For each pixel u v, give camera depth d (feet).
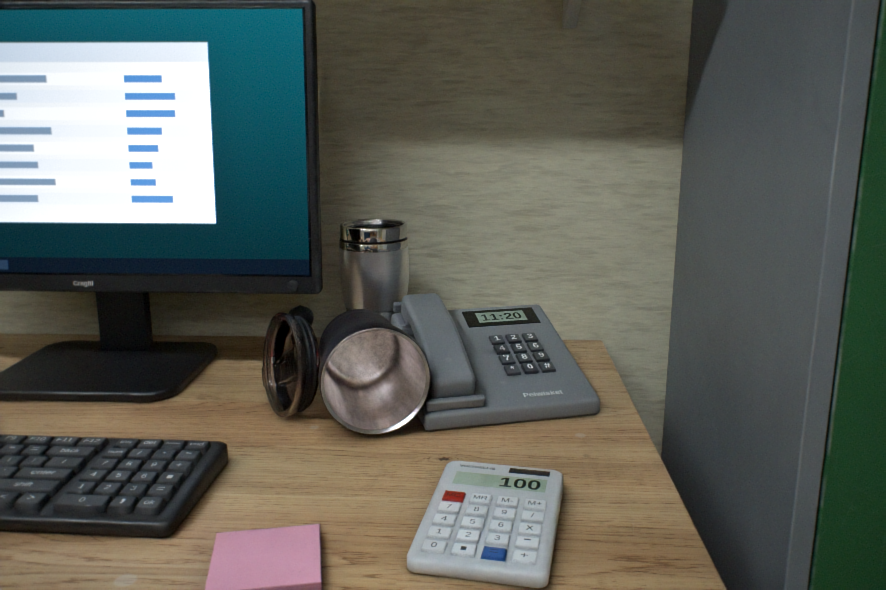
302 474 2.316
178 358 3.216
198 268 2.938
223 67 2.811
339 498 2.178
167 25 2.794
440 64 3.390
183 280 2.951
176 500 2.069
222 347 3.486
